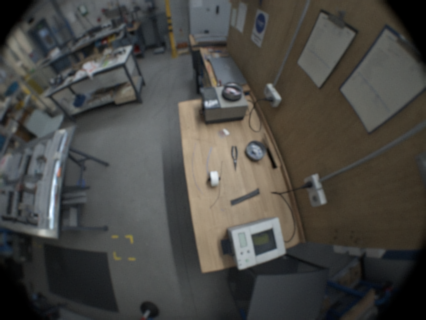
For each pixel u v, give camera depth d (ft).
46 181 2.532
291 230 2.572
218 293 3.954
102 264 4.060
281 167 3.091
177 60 9.642
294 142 2.624
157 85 8.291
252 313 1.720
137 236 4.771
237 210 2.771
